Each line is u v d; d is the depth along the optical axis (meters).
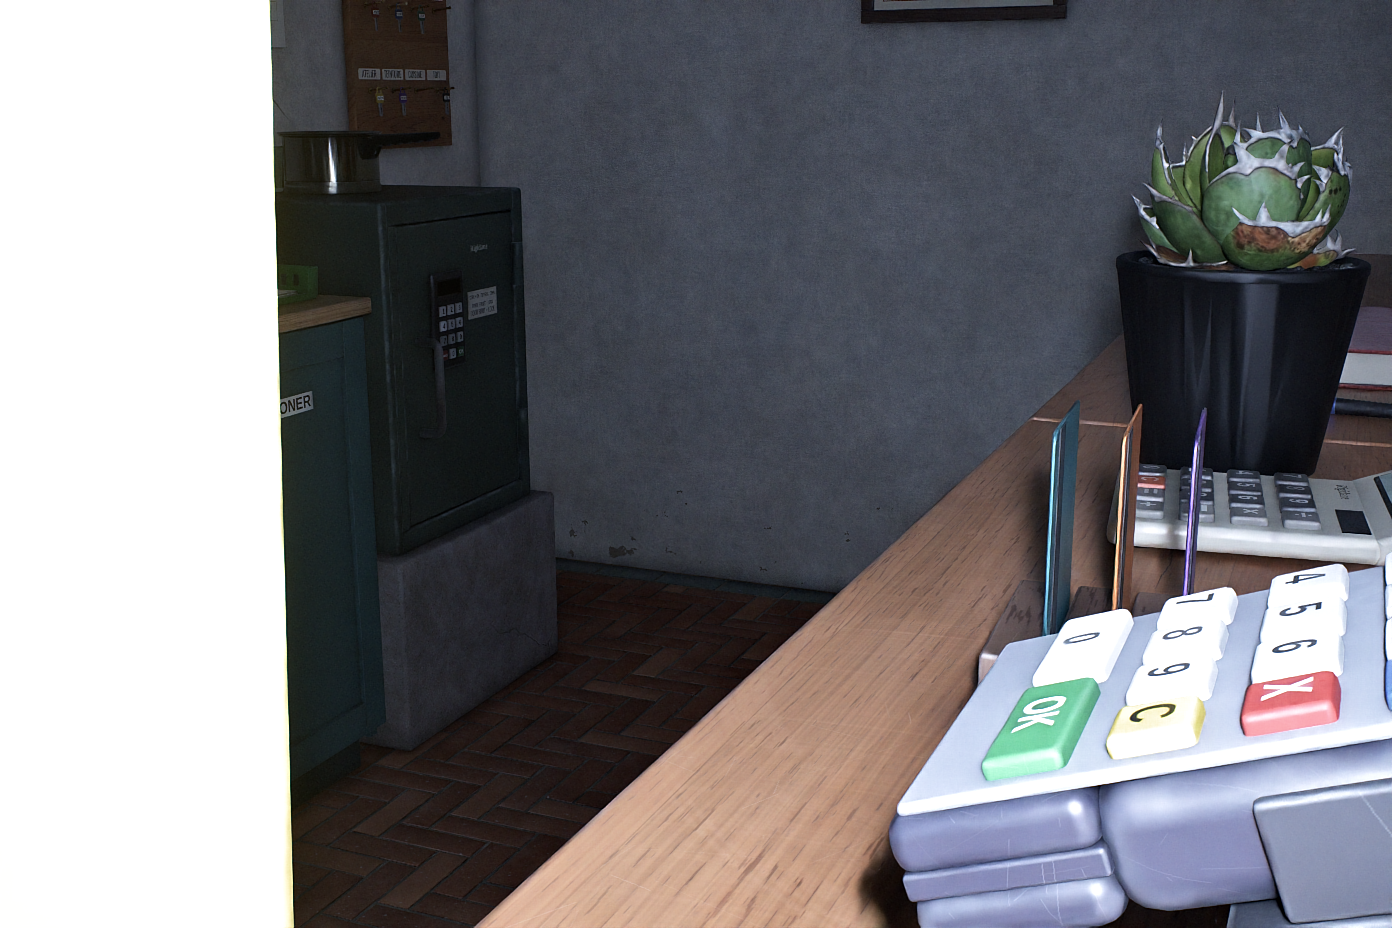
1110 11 2.995
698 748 0.448
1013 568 0.617
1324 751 0.227
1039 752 0.248
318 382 2.341
